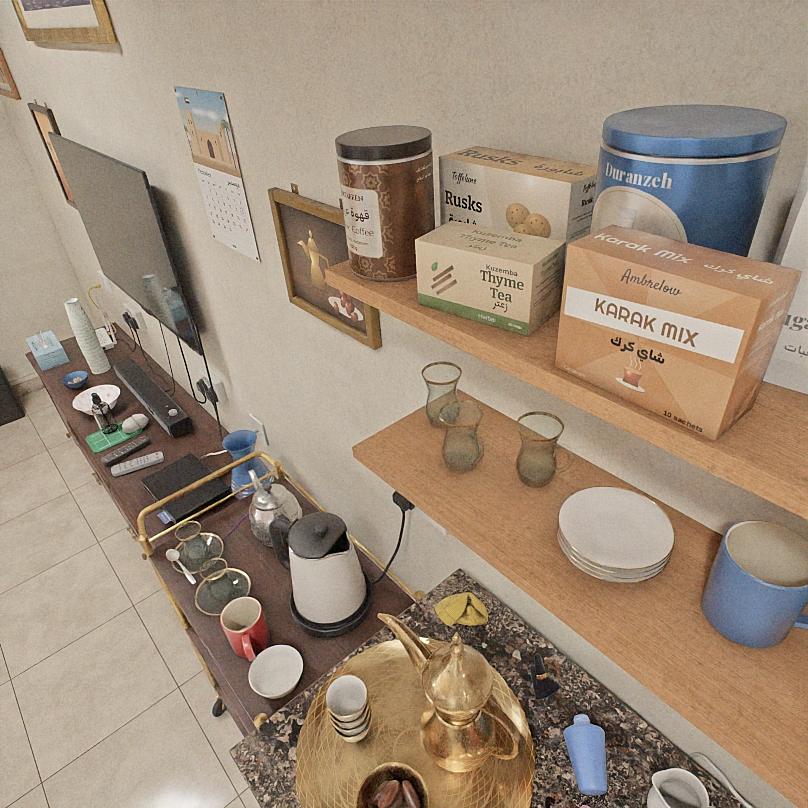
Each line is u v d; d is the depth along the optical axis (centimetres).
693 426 39.8
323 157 95.7
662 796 74.9
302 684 111.9
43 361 257.5
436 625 106.8
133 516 181.9
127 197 169.5
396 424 87.8
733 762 82.5
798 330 41.1
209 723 182.5
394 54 73.9
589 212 57.2
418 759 88.2
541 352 49.7
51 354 258.4
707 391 37.9
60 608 221.6
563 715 92.4
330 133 91.4
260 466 172.4
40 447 304.8
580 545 62.5
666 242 40.5
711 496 65.9
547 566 65.0
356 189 58.5
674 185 41.5
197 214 149.8
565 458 79.2
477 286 52.8
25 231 314.8
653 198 42.7
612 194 45.3
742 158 40.0
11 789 170.8
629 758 86.7
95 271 287.8
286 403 159.6
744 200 42.0
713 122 42.9
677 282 36.3
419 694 96.2
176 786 168.4
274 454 188.8
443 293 55.8
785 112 45.3
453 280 54.2
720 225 42.7
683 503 69.4
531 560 65.8
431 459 80.9
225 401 202.7
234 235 136.3
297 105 95.0
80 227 269.8
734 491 63.3
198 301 180.8
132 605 220.4
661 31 49.5
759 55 45.0
